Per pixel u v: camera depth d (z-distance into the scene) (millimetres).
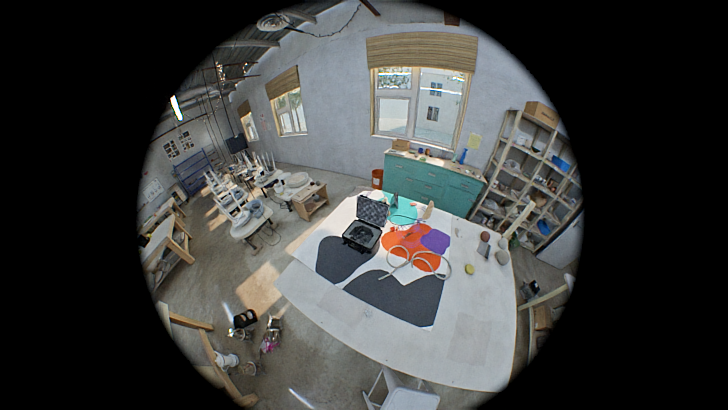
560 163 557
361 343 470
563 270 852
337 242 895
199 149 3354
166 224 1087
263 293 1285
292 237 1929
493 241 814
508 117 912
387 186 2356
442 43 726
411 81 1443
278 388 554
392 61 1225
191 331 643
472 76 884
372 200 812
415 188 2086
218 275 1353
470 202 1680
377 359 412
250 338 872
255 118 3553
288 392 546
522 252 1417
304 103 2426
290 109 2857
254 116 3503
